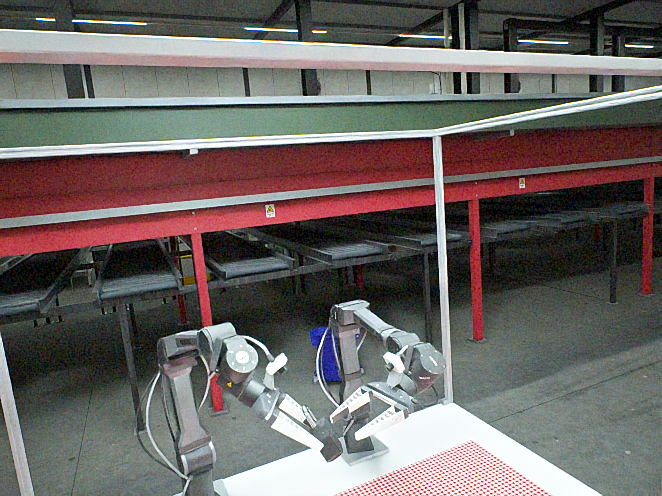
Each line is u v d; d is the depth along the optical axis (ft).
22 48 1.140
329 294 19.816
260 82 53.727
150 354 14.423
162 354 3.628
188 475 3.720
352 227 16.205
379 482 4.004
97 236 8.988
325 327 11.368
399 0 41.232
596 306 15.445
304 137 4.130
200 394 11.391
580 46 64.875
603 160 14.395
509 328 14.100
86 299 22.664
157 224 9.401
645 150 15.130
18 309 8.486
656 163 15.426
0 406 11.647
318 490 3.971
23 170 8.437
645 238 15.855
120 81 47.977
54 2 28.147
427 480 3.978
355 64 1.568
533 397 9.941
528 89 69.836
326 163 10.785
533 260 23.078
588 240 27.114
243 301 19.839
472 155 12.438
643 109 12.881
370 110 9.543
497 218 16.088
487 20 49.265
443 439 4.557
